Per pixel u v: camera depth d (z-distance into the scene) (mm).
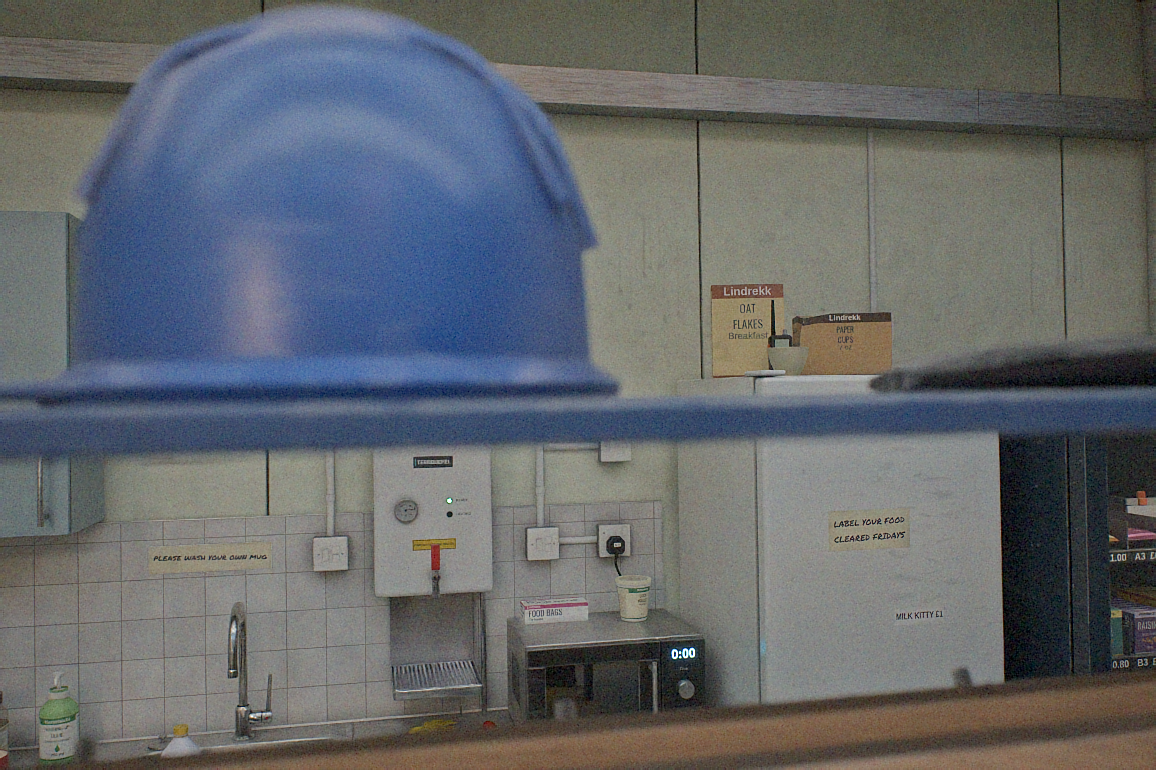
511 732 424
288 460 2614
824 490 2223
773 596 2192
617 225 2816
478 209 325
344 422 240
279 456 2610
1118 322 3159
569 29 2797
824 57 2961
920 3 3032
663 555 2827
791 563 2203
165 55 343
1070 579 2226
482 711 2666
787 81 2826
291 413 237
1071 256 3127
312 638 2609
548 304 346
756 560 2254
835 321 2648
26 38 2406
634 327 2821
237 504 2584
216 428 234
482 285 323
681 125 2862
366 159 311
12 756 2408
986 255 3064
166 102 327
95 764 394
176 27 2574
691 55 2873
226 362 297
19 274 2191
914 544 2267
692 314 2859
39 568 2474
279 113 312
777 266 2917
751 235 2901
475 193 327
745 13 2910
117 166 335
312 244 302
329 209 303
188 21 2581
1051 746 404
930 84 3034
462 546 2553
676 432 258
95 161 340
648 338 2829
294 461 2618
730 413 261
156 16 2565
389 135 317
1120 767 410
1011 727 421
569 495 2772
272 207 301
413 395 296
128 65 2454
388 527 2514
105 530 2508
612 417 254
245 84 318
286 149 308
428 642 2661
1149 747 414
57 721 2337
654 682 2348
